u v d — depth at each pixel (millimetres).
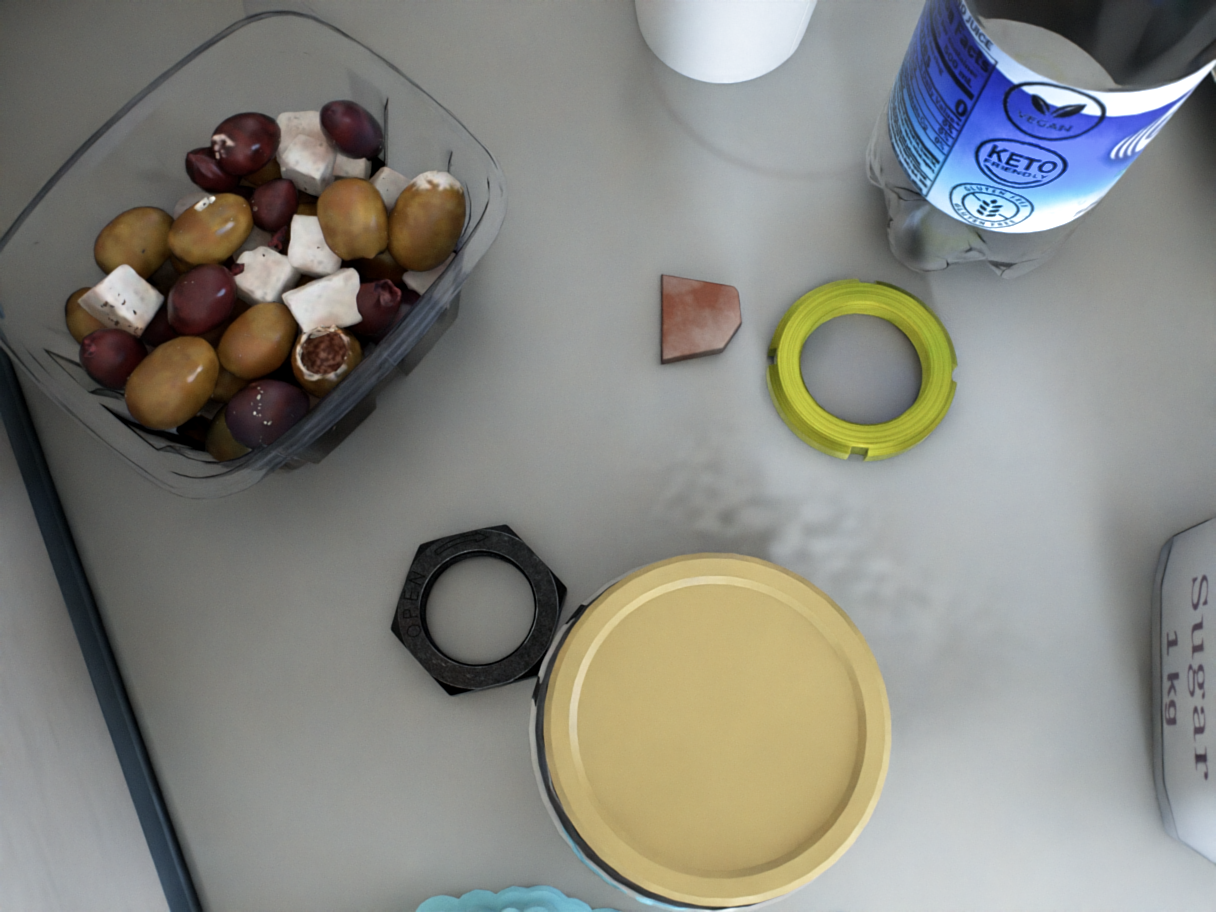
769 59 396
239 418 324
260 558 365
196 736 351
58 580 350
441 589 362
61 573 354
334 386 331
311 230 338
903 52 407
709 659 230
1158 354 378
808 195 394
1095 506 365
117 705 352
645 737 227
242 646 358
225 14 415
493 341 382
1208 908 335
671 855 221
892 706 350
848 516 366
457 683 345
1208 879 337
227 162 340
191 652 358
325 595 362
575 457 372
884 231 390
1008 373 377
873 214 392
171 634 359
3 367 382
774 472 370
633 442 373
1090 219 390
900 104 331
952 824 342
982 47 276
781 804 223
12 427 367
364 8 415
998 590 359
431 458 372
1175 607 335
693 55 390
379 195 337
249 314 331
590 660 231
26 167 401
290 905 339
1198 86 402
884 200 393
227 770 349
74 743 313
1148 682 351
